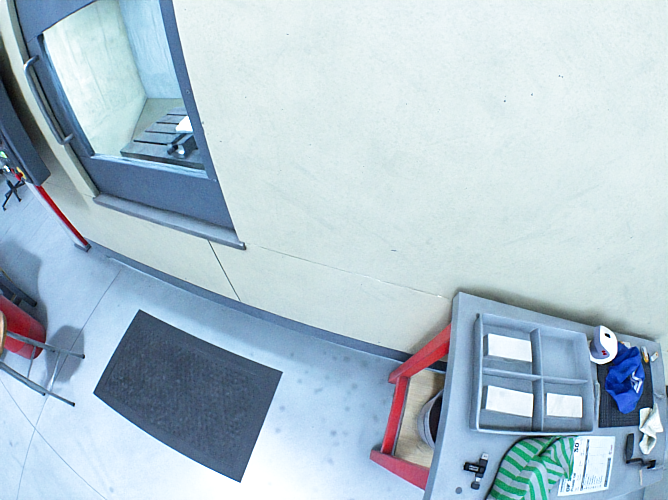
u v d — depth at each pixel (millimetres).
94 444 952
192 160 885
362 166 468
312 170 509
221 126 481
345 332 1138
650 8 91
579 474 339
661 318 451
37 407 972
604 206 341
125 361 1252
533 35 219
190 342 1360
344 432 1145
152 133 1017
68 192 981
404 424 965
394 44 294
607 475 312
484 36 247
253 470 1015
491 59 265
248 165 546
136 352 1292
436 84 318
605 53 184
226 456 1034
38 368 1122
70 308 1407
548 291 554
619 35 154
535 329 539
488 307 607
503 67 267
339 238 648
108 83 1261
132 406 1113
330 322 1095
